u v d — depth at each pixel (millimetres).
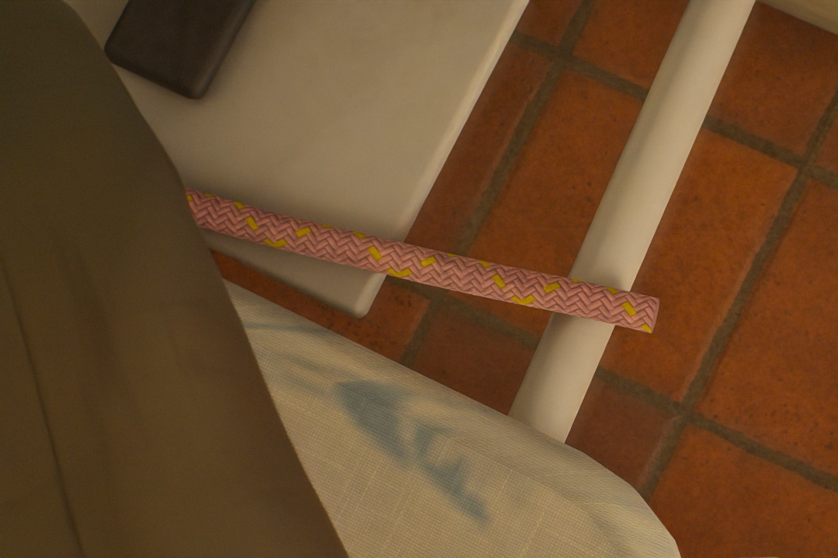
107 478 109
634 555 257
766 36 1187
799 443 1144
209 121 292
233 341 122
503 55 1198
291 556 113
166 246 124
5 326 112
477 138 1191
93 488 108
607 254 282
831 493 1137
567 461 263
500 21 290
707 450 1148
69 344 113
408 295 1178
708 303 1162
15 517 105
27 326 113
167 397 115
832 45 1182
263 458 117
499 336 1169
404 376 268
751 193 1171
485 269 280
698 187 1174
